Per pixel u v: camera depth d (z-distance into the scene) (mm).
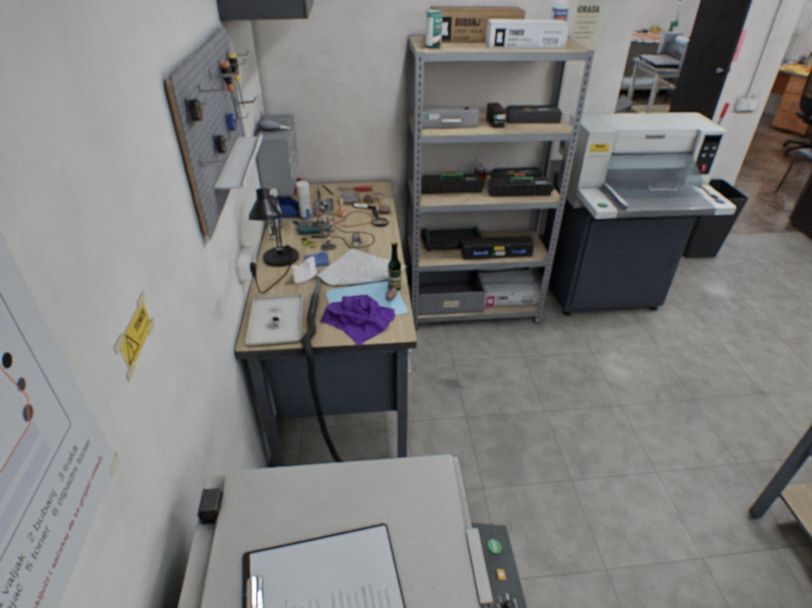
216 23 1953
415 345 2057
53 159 859
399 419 2360
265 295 2271
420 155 2761
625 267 3382
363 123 3019
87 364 937
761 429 2838
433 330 3488
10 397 722
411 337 2061
